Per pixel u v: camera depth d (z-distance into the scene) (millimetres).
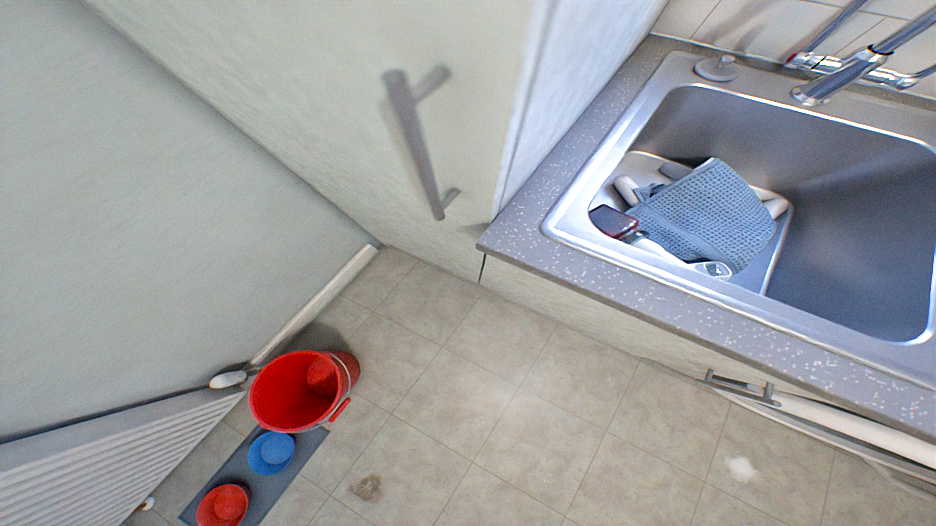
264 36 203
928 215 362
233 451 984
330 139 337
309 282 1001
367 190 488
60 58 309
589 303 535
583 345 1110
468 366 1085
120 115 373
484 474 946
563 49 164
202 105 438
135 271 506
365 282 1232
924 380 273
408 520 900
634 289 318
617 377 1061
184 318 656
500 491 926
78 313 473
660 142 579
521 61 132
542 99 194
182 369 752
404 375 1076
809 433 751
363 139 294
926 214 364
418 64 162
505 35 123
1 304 390
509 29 120
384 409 1030
